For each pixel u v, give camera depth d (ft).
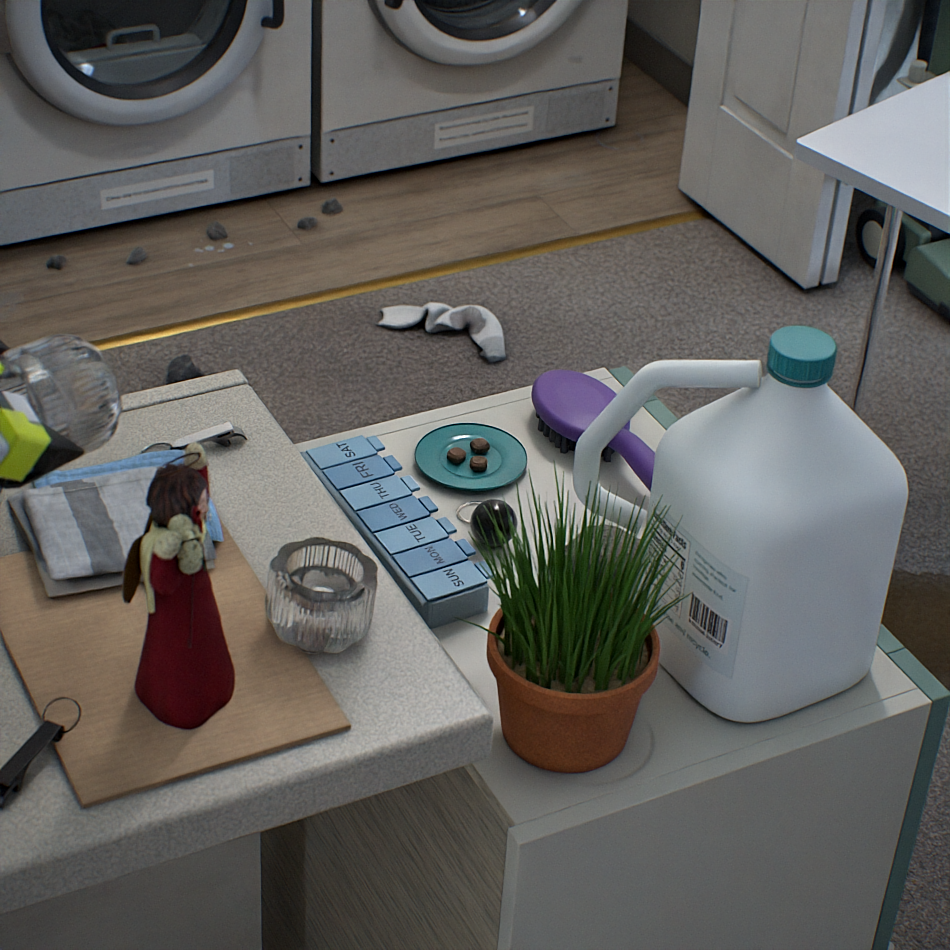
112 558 4.468
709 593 4.594
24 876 3.873
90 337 10.776
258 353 10.737
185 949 5.684
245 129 11.641
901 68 12.260
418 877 5.030
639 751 4.653
